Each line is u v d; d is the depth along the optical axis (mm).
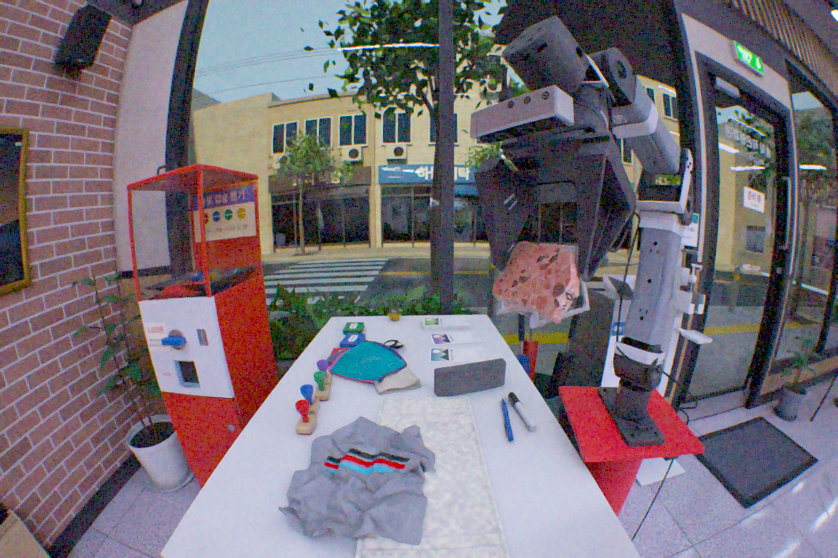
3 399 434
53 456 637
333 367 776
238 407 966
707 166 1140
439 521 369
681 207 380
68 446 736
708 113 1056
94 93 715
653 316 440
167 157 1026
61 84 501
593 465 540
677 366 1442
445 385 675
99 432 946
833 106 923
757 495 925
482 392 702
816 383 1675
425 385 735
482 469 464
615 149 201
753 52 900
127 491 1001
